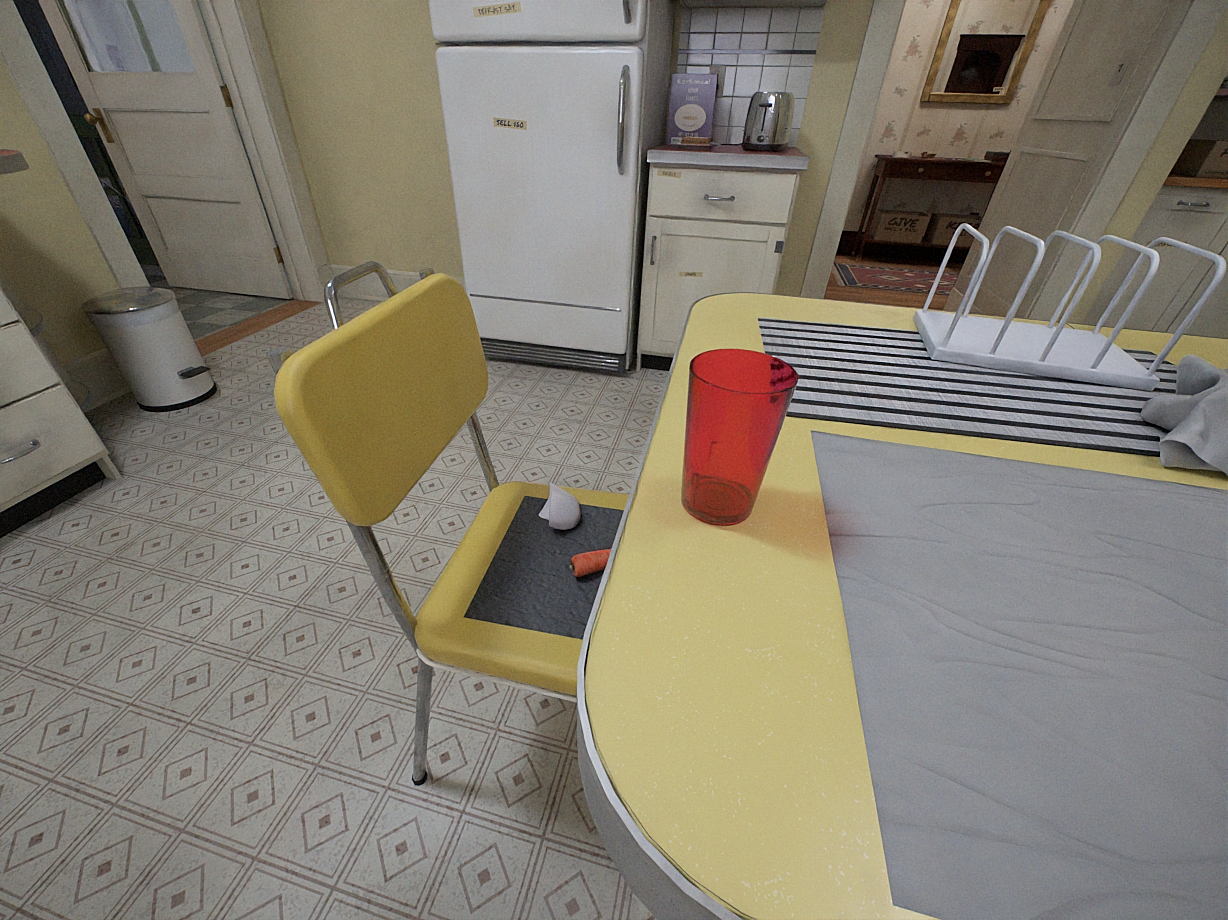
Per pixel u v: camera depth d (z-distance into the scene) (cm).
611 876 82.3
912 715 27.9
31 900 77.8
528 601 71.7
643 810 23.9
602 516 86.8
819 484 45.2
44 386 139.5
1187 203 208.7
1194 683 29.6
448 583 74.2
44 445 141.6
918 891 21.5
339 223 298.4
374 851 84.3
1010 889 21.6
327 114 265.0
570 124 178.0
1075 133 221.8
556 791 92.4
